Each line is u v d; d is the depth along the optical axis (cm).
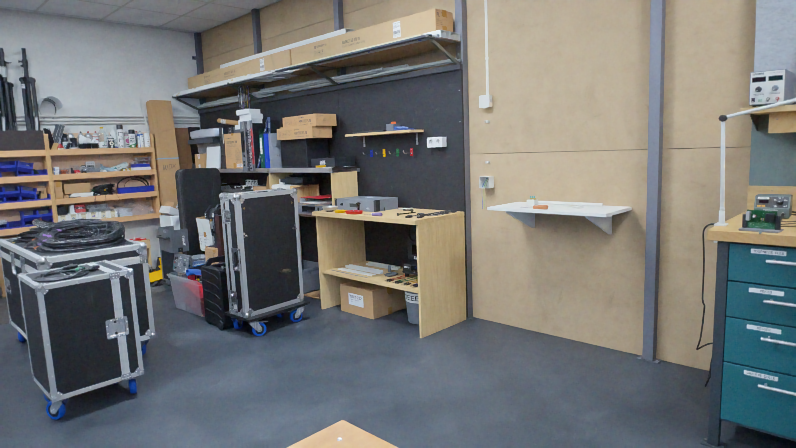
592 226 320.8
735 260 200.7
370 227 448.9
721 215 211.8
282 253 384.7
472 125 372.9
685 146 279.3
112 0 486.1
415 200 409.1
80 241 309.3
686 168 280.3
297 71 463.9
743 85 257.6
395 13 410.1
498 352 323.9
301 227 519.0
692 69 272.4
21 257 318.6
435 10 350.4
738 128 261.4
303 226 516.4
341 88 450.8
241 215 356.4
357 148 448.1
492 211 370.1
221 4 515.8
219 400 273.6
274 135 485.3
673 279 291.8
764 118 245.7
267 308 377.1
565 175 328.9
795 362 190.9
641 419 238.1
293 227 390.5
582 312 332.2
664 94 283.3
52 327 246.8
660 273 296.3
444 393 272.2
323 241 423.3
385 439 230.6
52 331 246.9
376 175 436.0
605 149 309.4
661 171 288.3
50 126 529.0
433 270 357.2
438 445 224.3
